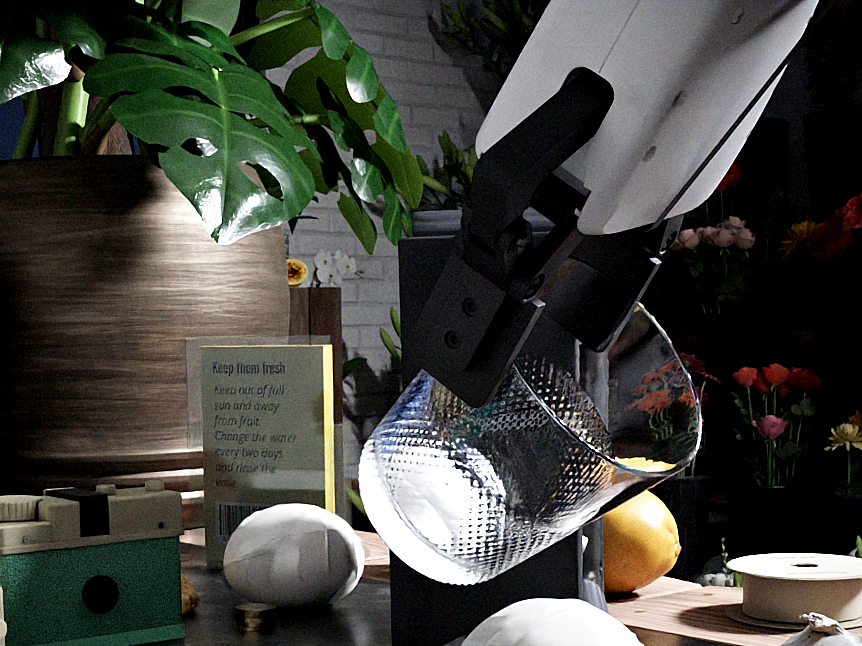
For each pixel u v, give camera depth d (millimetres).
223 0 1663
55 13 1030
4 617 740
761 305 3515
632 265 506
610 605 879
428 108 4257
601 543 859
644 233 503
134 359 1140
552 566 661
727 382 3465
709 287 3439
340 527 881
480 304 436
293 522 871
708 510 3326
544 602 572
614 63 397
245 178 1009
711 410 3516
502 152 391
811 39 3824
